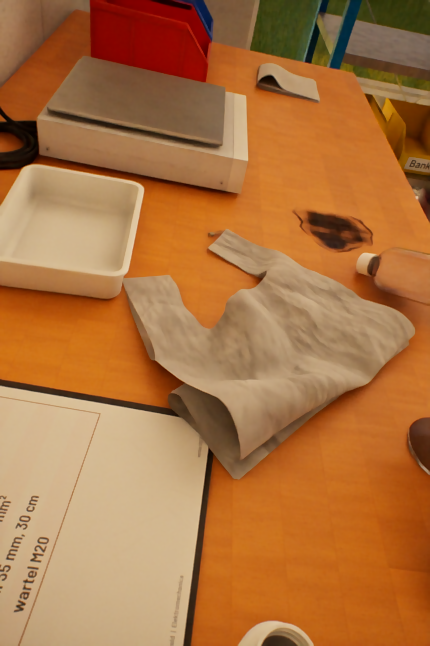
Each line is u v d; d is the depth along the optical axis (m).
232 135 0.781
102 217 0.653
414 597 0.383
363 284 0.667
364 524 0.417
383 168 0.955
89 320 0.521
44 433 0.414
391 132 1.974
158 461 0.415
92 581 0.343
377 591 0.381
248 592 0.362
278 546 0.389
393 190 0.894
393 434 0.491
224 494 0.411
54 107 0.697
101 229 0.634
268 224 0.731
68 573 0.344
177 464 0.417
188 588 0.352
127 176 0.749
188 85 0.860
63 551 0.353
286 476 0.434
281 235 0.716
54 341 0.492
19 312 0.511
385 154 1.007
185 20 1.067
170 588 0.349
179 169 0.738
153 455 0.418
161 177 0.747
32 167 0.631
